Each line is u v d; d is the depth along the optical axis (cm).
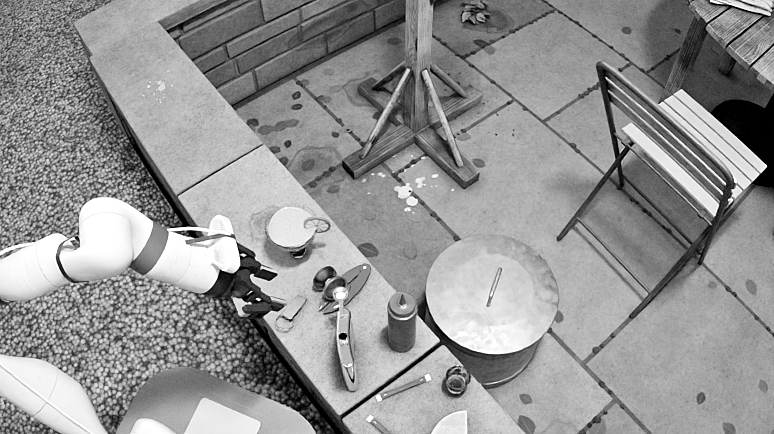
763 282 189.0
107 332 172.7
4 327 172.6
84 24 183.4
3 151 214.2
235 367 167.3
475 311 152.5
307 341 122.8
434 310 154.0
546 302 154.1
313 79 242.4
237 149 150.7
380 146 216.4
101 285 181.5
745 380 169.8
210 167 147.7
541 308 153.1
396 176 214.9
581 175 214.7
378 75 243.0
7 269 71.5
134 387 163.4
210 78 217.9
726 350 176.0
